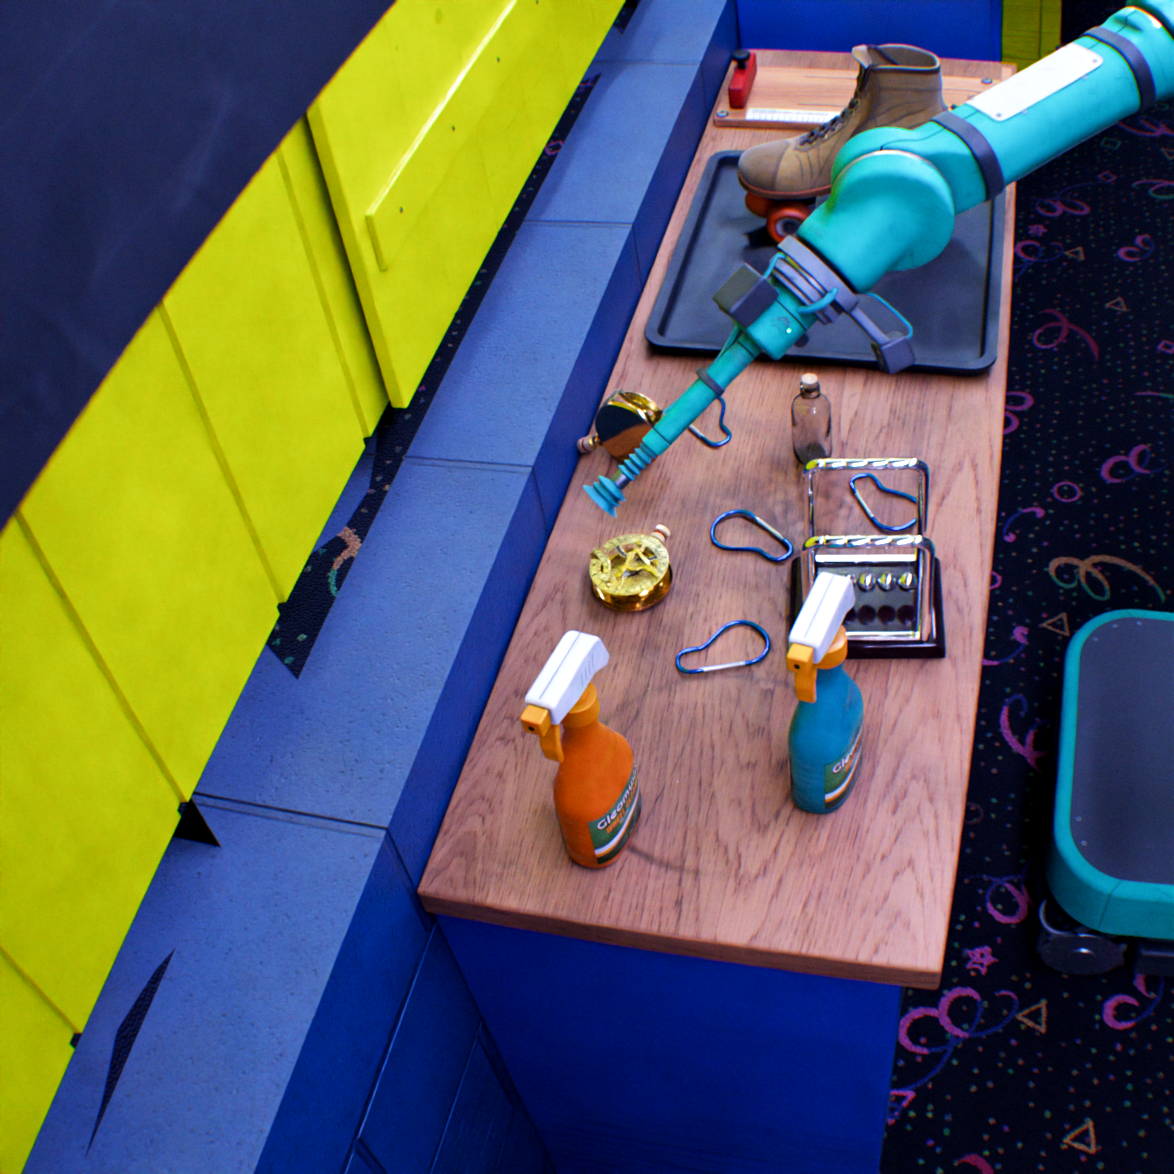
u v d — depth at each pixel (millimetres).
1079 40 987
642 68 1880
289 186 1119
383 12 352
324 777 1149
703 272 1679
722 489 1434
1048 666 2304
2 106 218
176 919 1074
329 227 1190
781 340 1005
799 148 1619
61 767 900
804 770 1121
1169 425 2640
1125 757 1857
